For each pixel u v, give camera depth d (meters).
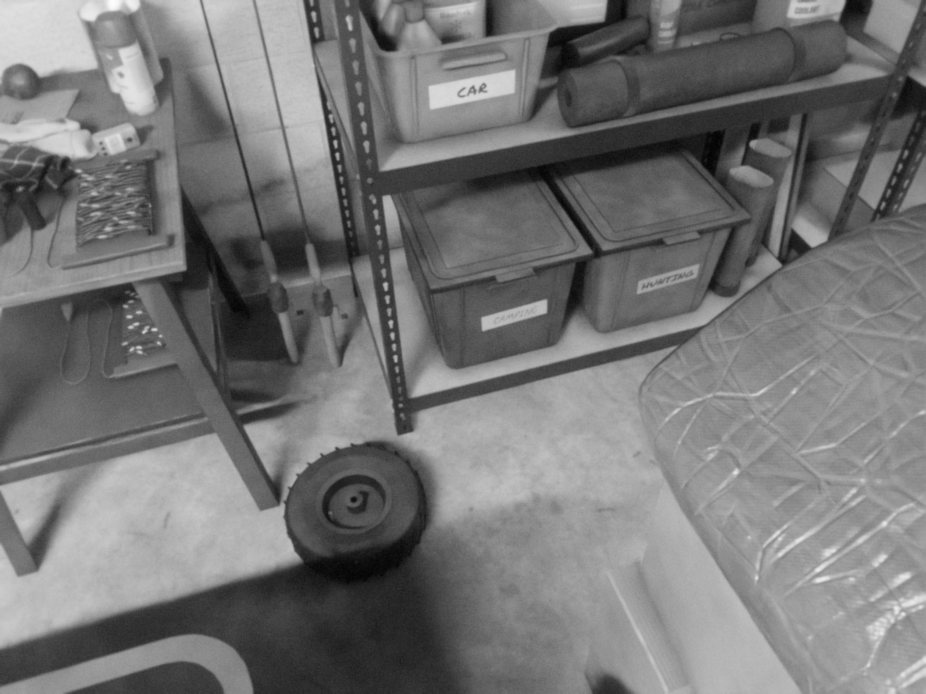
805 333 0.721
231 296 2.293
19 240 1.321
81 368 1.746
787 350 0.723
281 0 1.824
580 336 2.058
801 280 0.762
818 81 1.639
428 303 1.989
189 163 2.039
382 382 2.135
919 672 0.557
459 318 1.833
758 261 2.255
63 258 1.251
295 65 1.942
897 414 0.641
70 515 1.860
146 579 1.736
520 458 1.942
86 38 1.627
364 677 1.570
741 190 1.914
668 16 1.677
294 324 2.308
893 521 0.607
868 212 2.218
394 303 1.678
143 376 1.724
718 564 0.733
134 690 0.911
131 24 1.606
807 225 2.369
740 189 1.915
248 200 2.171
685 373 0.776
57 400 1.680
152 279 1.421
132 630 1.653
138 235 1.293
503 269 1.745
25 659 1.615
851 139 2.715
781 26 1.584
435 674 1.570
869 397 0.664
